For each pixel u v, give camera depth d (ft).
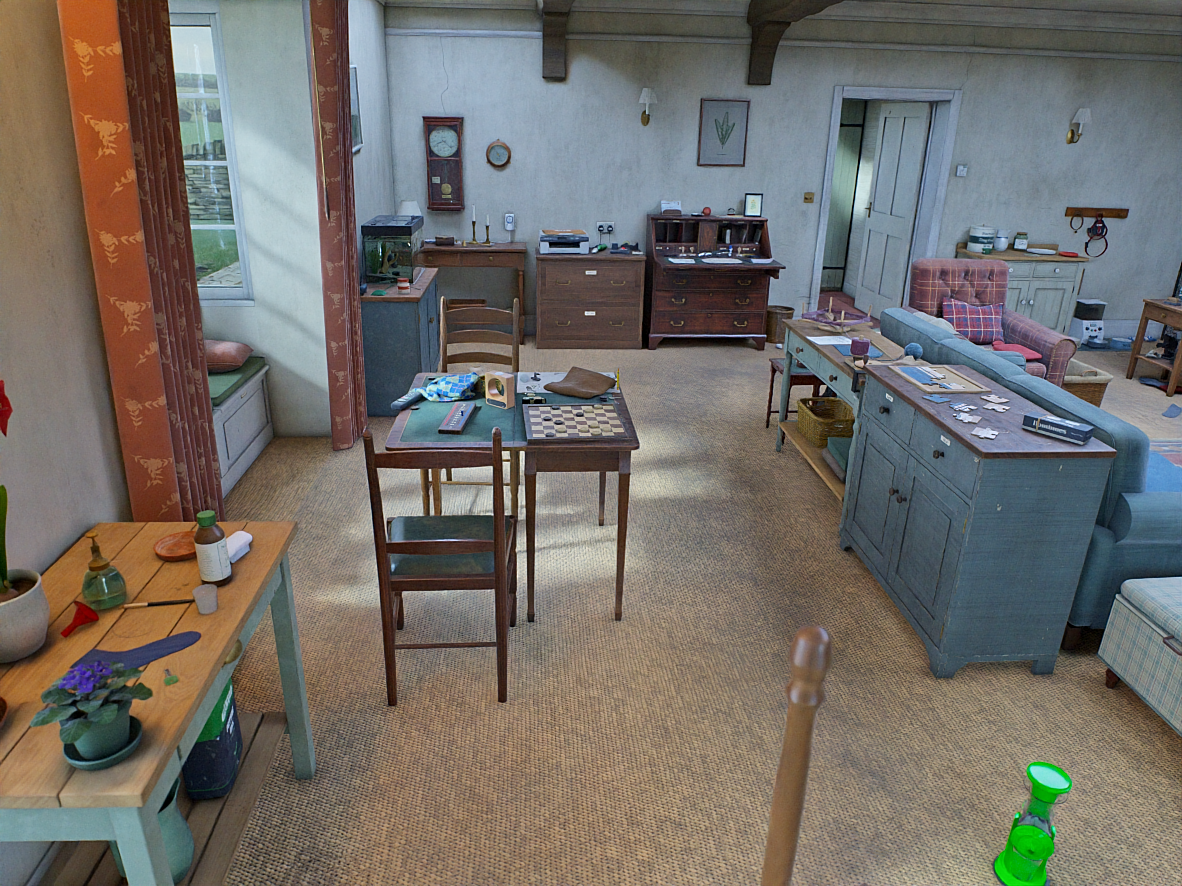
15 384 5.612
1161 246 23.382
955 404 9.190
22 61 5.665
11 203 5.561
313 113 12.693
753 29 20.523
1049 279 22.018
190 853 5.549
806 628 2.409
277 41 12.931
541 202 21.907
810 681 2.407
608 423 9.448
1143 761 7.741
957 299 17.518
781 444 15.056
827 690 8.696
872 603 10.320
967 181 22.377
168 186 6.826
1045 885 6.352
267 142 13.472
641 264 21.043
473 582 8.030
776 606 10.221
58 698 3.977
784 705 8.459
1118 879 6.486
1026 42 21.143
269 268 14.222
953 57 21.178
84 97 5.909
